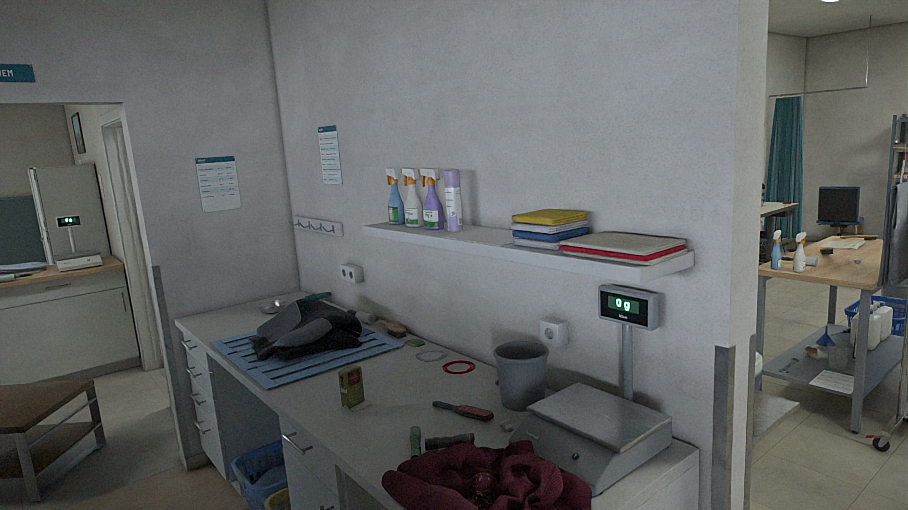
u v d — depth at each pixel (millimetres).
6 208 5572
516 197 1939
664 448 1522
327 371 2234
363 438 1705
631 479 1423
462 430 1715
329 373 2213
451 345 2390
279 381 2134
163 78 2962
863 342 3080
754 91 1374
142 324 4767
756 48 1356
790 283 6186
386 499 1421
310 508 1972
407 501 1342
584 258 1460
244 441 2952
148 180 2971
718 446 1506
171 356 3136
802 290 5908
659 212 1525
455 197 2002
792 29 7032
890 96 7226
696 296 1483
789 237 7399
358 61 2580
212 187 3171
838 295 5669
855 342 3685
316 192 3156
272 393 2064
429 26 2144
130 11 2838
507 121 1910
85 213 5104
